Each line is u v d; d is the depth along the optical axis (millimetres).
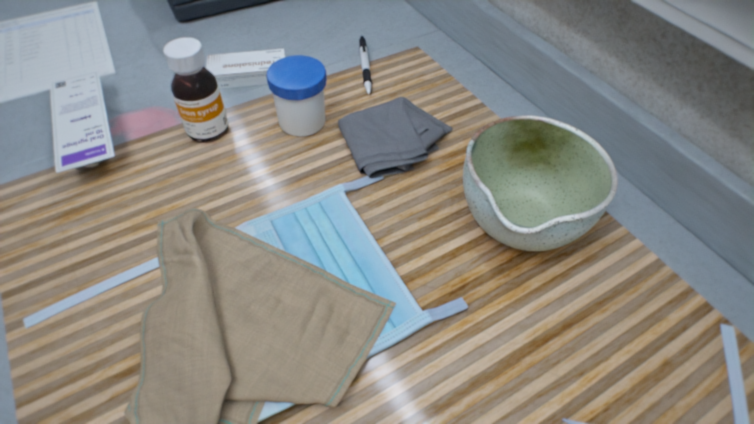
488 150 470
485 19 619
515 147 481
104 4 745
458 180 517
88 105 542
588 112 534
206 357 352
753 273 438
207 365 349
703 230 467
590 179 448
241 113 580
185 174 515
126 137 553
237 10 738
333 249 452
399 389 375
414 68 645
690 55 434
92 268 438
